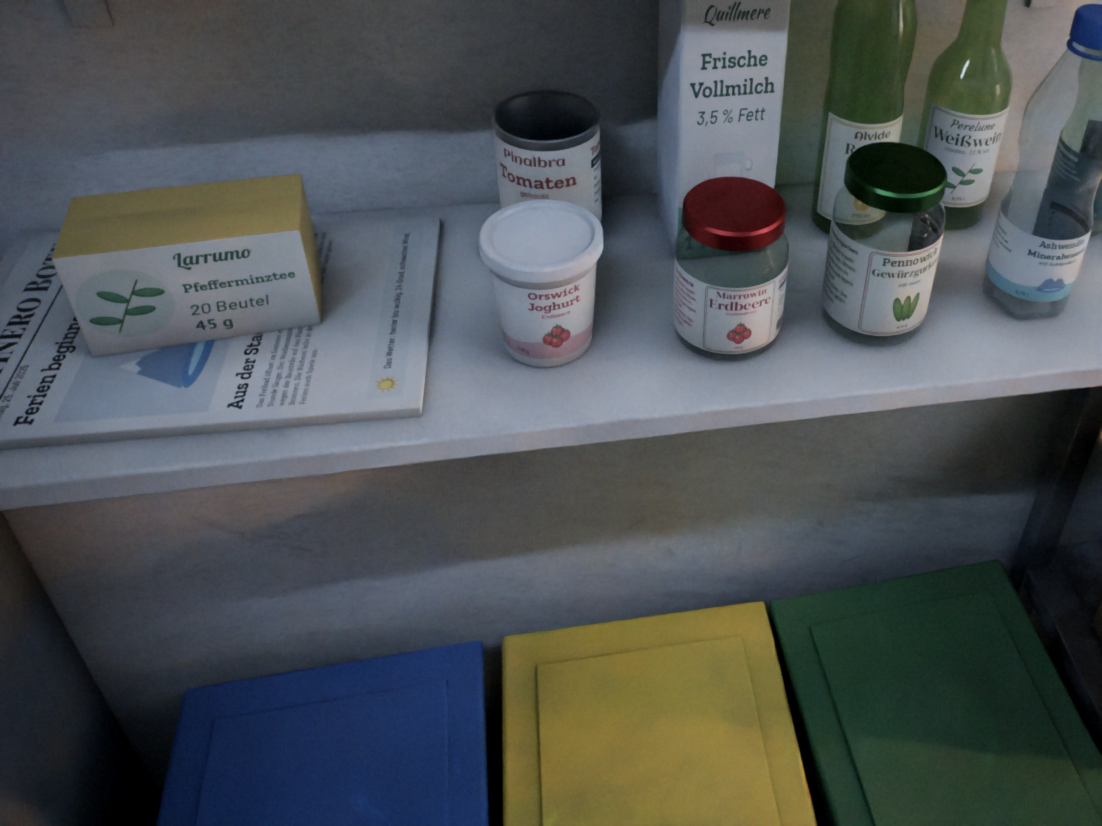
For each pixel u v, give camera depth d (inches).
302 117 29.02
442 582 41.97
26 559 36.03
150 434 23.35
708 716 39.69
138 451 23.11
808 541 45.93
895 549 47.80
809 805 37.51
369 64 28.56
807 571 47.24
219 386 24.43
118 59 26.95
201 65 27.53
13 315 25.77
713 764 38.23
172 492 35.97
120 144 28.29
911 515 46.53
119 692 41.46
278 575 39.58
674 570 44.97
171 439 23.45
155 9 26.43
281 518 37.87
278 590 40.07
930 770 38.71
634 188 32.91
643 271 29.73
